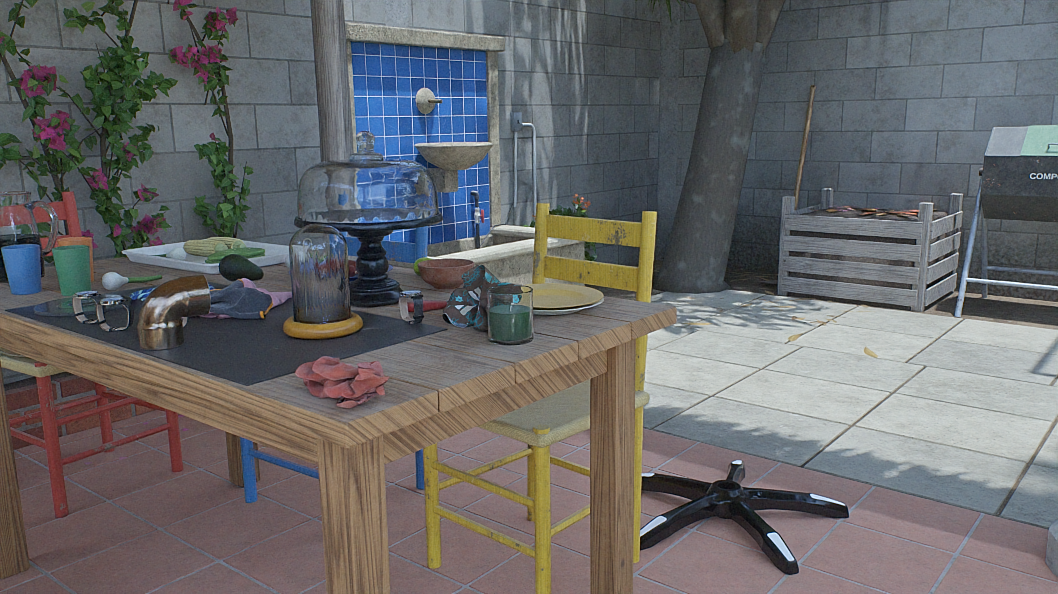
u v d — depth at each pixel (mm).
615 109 6157
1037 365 3899
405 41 4431
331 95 3631
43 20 3205
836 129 5806
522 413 1990
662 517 2349
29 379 3290
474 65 4916
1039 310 4969
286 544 2351
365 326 1603
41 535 2431
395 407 1168
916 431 3116
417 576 2178
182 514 2542
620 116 6217
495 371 1324
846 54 5685
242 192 3731
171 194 3661
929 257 4914
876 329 4572
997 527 2399
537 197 5586
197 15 3658
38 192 3184
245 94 3874
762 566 2204
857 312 4962
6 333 1961
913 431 3116
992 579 2136
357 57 4269
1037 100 5064
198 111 3711
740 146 5420
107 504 2617
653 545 2308
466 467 2845
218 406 1436
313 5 3572
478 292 1648
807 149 5952
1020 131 4668
